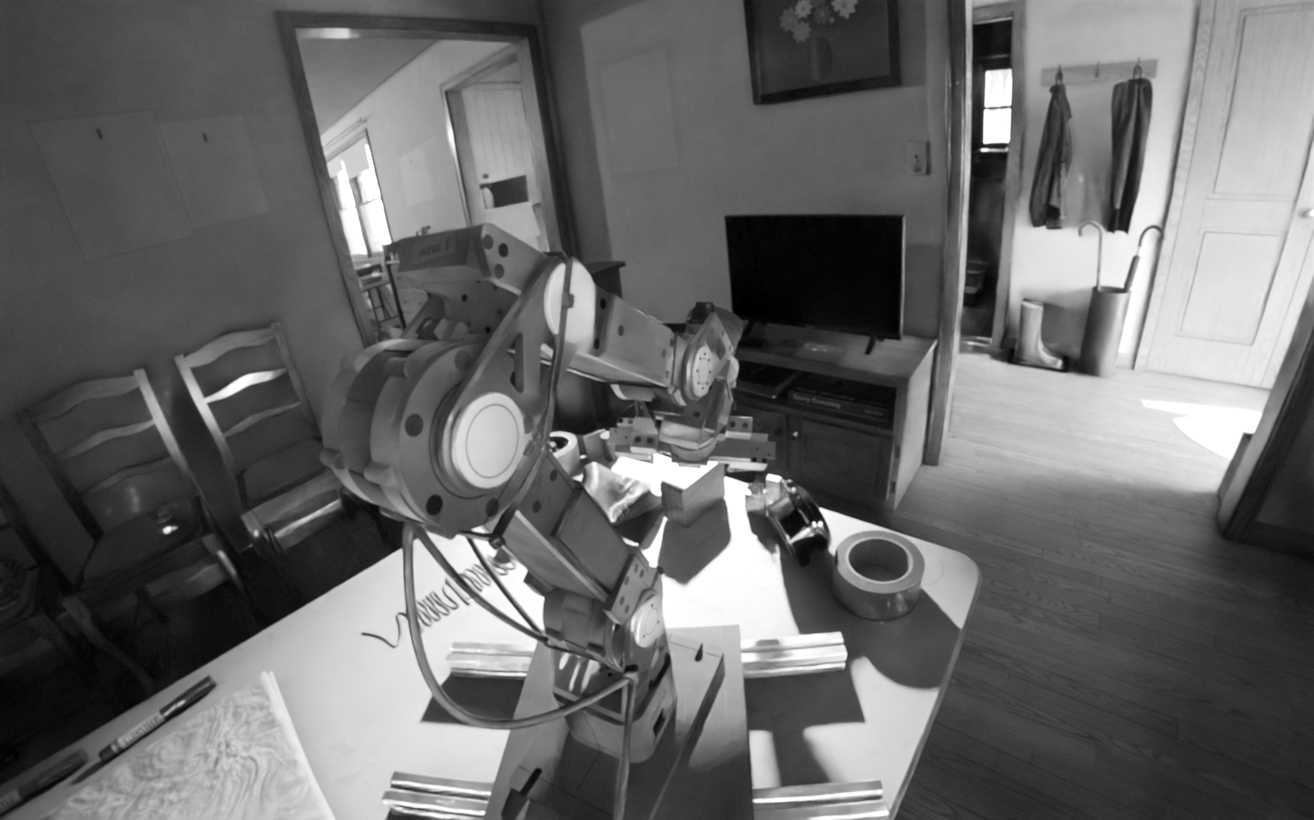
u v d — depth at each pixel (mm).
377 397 190
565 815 349
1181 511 1476
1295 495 1158
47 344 1265
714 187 2211
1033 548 1487
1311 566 1141
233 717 460
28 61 1087
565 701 384
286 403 1914
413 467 186
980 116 3745
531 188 5278
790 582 620
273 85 1623
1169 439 1865
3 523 1225
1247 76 1717
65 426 1333
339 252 1956
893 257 1610
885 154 1677
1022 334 2706
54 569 1272
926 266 1743
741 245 1993
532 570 344
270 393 1858
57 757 424
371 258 5363
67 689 1289
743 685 457
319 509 2089
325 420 206
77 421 1358
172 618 1602
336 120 4689
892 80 1528
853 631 534
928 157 1583
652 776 374
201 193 1531
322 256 1920
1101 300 2356
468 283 274
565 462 899
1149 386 2312
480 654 535
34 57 1095
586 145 2605
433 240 221
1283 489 1176
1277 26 1577
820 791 356
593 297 270
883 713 437
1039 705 1022
